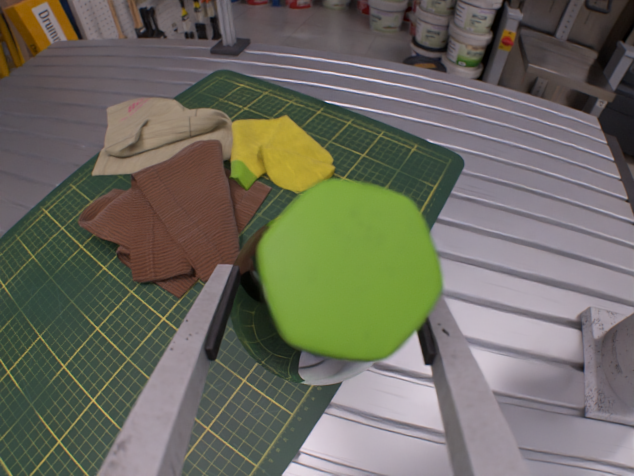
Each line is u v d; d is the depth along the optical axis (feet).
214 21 6.055
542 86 4.835
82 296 1.072
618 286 1.100
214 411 0.883
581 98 4.658
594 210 1.337
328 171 1.315
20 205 1.359
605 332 0.942
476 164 1.459
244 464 0.805
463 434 0.190
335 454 0.831
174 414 0.202
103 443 0.809
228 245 1.098
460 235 1.236
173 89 1.816
